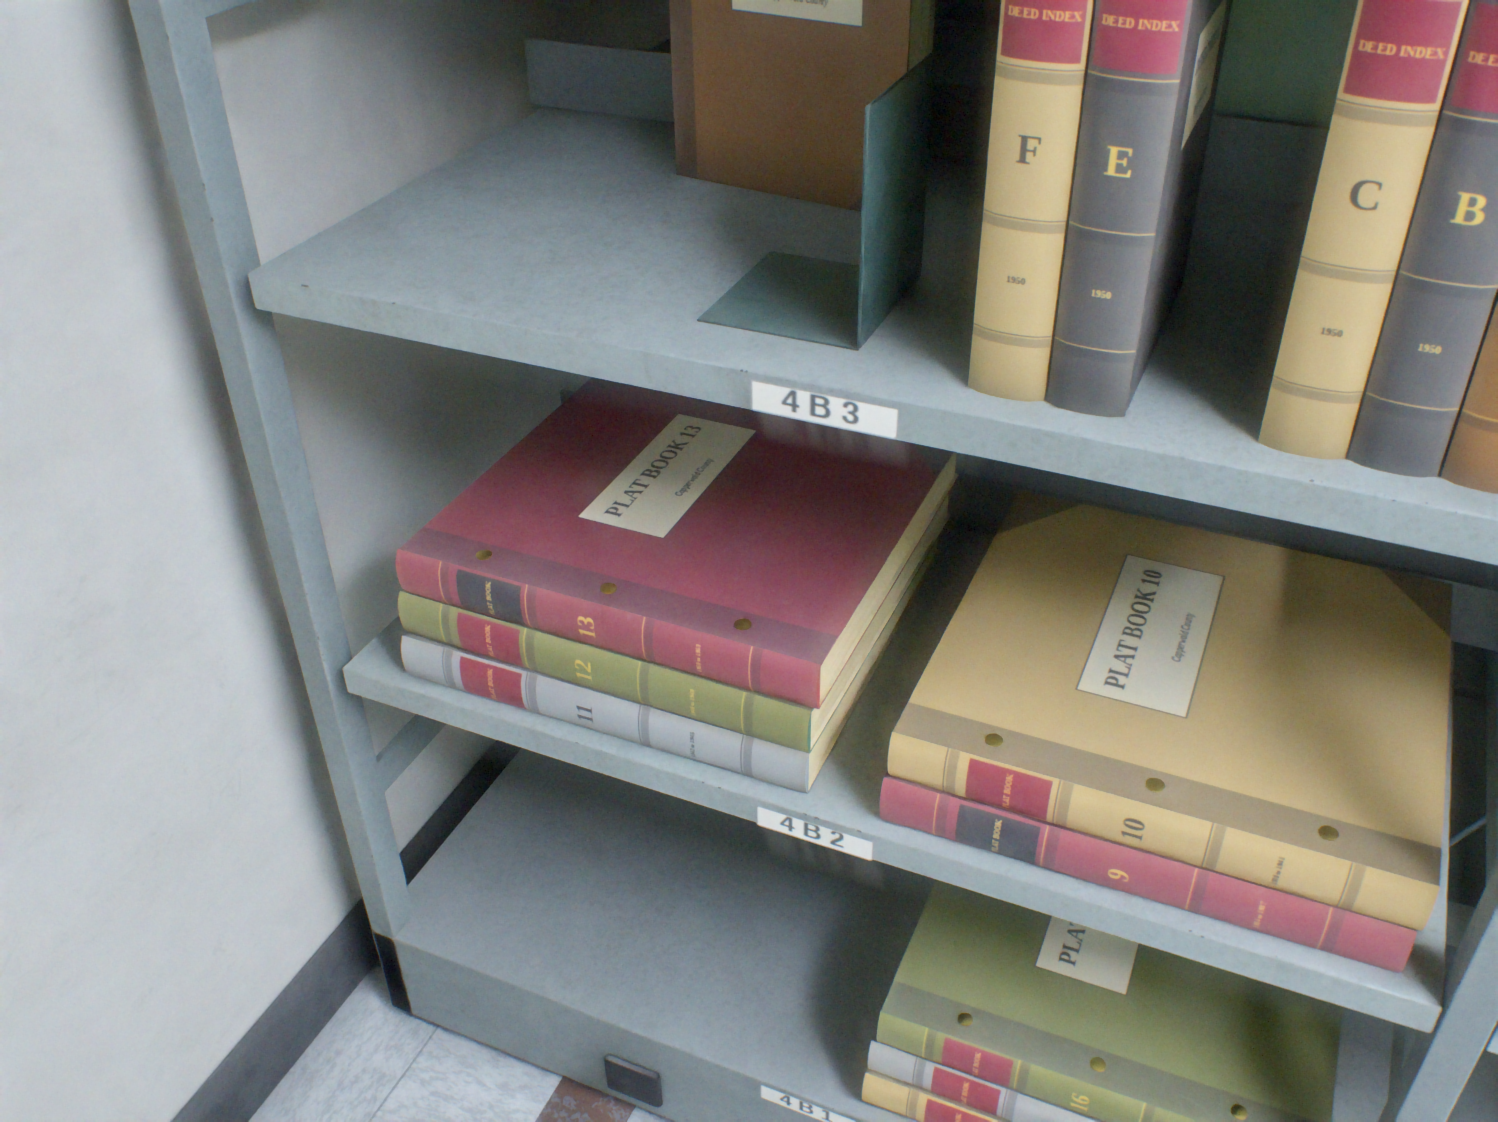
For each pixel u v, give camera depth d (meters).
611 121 1.204
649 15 1.598
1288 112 1.002
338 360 1.221
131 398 1.009
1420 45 0.597
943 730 0.956
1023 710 0.971
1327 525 0.713
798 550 1.065
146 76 0.954
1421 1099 0.905
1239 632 1.040
